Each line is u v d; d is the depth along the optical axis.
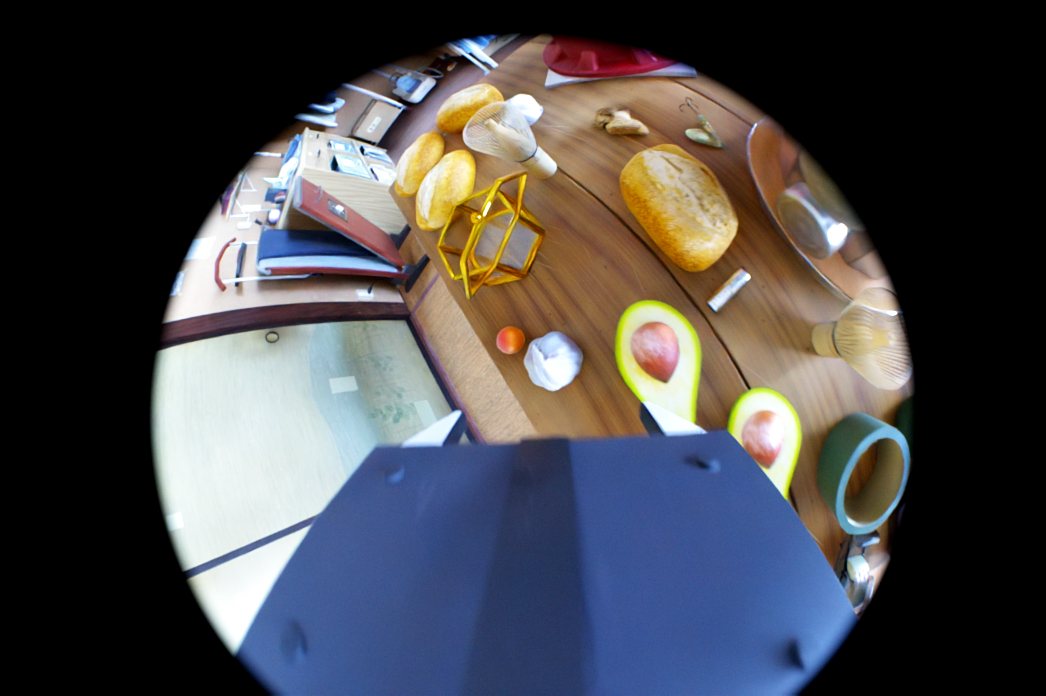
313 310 0.932
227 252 0.578
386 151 1.319
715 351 0.190
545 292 0.256
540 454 0.071
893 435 0.073
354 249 0.988
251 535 0.450
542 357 0.226
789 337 0.151
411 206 0.328
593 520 0.051
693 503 0.051
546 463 0.066
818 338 0.127
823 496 0.139
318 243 0.845
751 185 0.126
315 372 0.867
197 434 0.398
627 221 0.198
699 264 0.161
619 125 0.154
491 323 0.297
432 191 0.247
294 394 0.763
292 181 0.588
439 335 1.321
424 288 1.318
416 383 1.242
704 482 0.056
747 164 0.111
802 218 0.076
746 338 0.173
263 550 0.477
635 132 0.155
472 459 0.074
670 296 0.199
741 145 0.111
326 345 0.952
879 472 0.100
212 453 0.432
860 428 0.103
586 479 0.063
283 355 0.772
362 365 1.058
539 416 0.291
